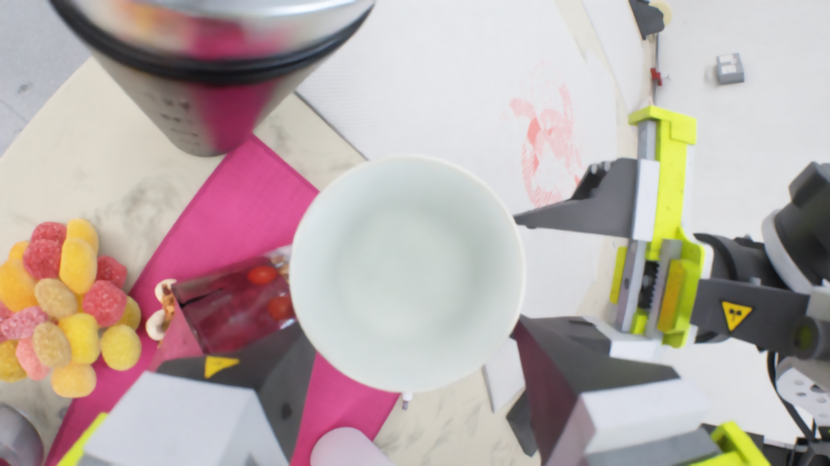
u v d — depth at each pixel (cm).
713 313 11.3
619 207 13.1
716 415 42.7
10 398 11.4
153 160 17.3
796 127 53.7
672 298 12.6
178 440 5.4
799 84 56.5
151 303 17.7
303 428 25.1
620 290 17.4
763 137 60.3
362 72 26.1
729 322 10.7
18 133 50.5
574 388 7.5
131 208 16.7
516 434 45.7
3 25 42.5
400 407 31.8
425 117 30.7
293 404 9.5
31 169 12.3
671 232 13.9
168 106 7.3
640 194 12.7
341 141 26.0
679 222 13.8
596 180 15.6
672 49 103.0
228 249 21.0
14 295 10.1
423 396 33.7
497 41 37.2
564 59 49.1
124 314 15.7
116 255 16.2
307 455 25.3
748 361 43.2
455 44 32.6
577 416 7.0
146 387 6.6
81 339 12.0
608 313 69.4
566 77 49.5
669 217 13.8
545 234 46.1
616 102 68.3
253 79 6.4
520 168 41.1
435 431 35.3
